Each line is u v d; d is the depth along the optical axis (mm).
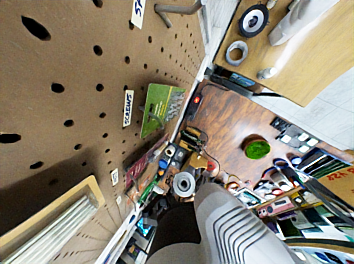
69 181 74
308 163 374
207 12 164
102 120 80
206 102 490
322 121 869
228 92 430
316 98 821
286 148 421
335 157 330
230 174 621
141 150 196
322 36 322
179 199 981
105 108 77
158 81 128
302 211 1229
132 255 1725
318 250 756
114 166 132
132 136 138
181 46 133
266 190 539
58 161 60
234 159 563
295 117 969
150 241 2184
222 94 444
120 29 55
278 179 454
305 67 377
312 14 229
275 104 1008
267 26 373
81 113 61
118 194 194
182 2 86
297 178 378
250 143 455
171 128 357
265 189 538
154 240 69
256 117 425
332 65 341
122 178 176
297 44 357
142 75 96
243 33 388
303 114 923
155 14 69
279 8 334
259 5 324
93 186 76
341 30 306
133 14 56
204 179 629
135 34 66
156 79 122
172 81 167
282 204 1233
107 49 55
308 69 375
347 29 302
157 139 262
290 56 384
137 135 150
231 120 478
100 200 97
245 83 799
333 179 855
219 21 284
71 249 119
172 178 903
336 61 333
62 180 68
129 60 75
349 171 800
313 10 223
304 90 412
